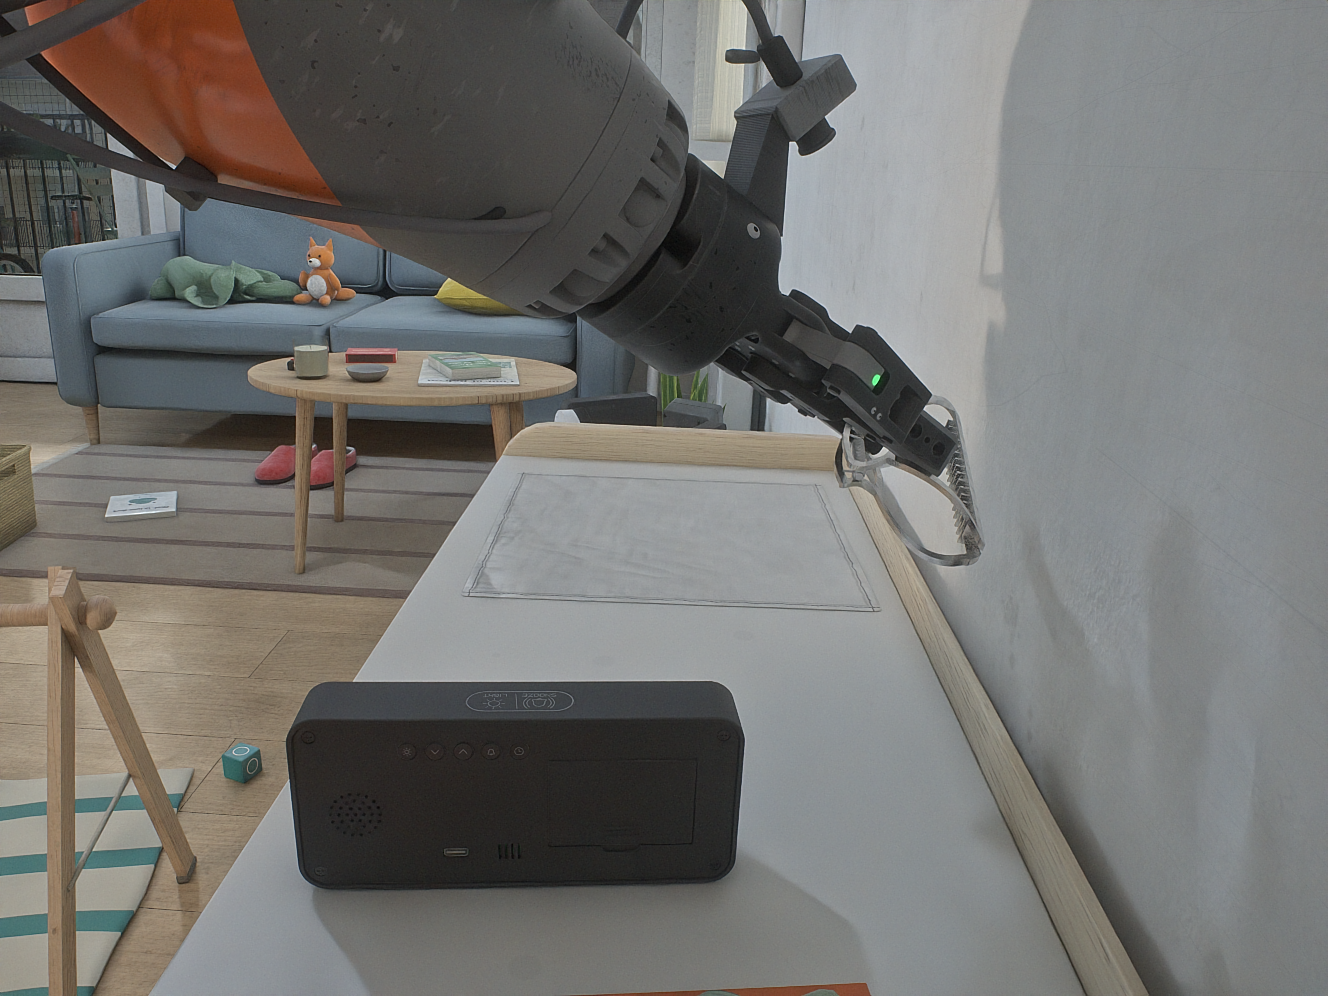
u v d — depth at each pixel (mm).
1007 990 342
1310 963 255
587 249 333
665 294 360
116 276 3006
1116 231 400
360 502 2641
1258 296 296
